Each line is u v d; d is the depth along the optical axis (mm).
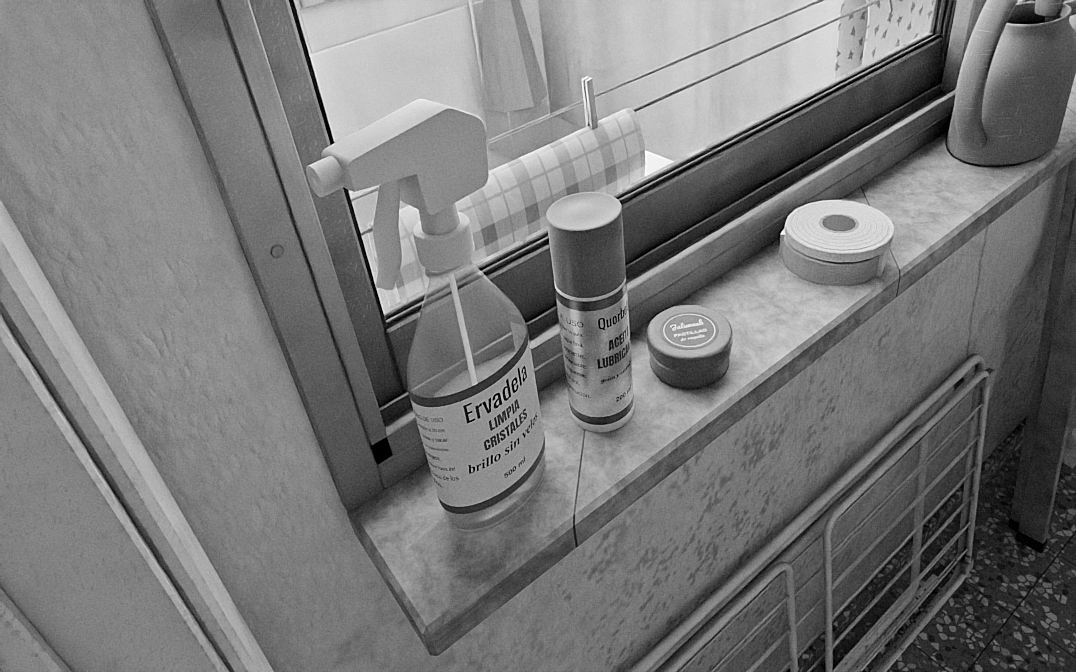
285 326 428
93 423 280
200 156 374
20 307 250
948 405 1186
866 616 1463
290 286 420
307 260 422
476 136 378
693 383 566
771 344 601
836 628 1373
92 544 289
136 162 357
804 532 1087
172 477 433
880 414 1120
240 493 466
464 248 394
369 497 520
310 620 546
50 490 271
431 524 498
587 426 548
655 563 851
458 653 678
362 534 503
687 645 971
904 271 662
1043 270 1358
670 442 529
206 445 439
